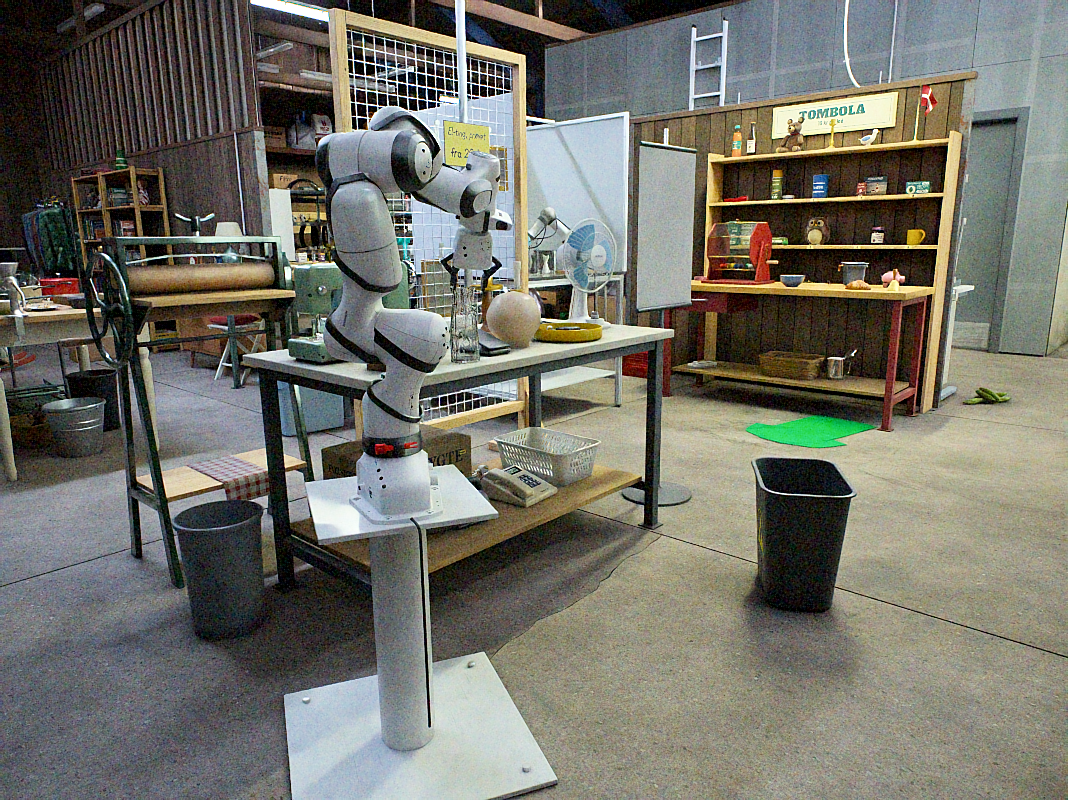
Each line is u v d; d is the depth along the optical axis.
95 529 2.864
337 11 2.618
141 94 7.268
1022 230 6.471
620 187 4.552
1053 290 6.394
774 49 7.643
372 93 13.779
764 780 1.507
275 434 2.244
